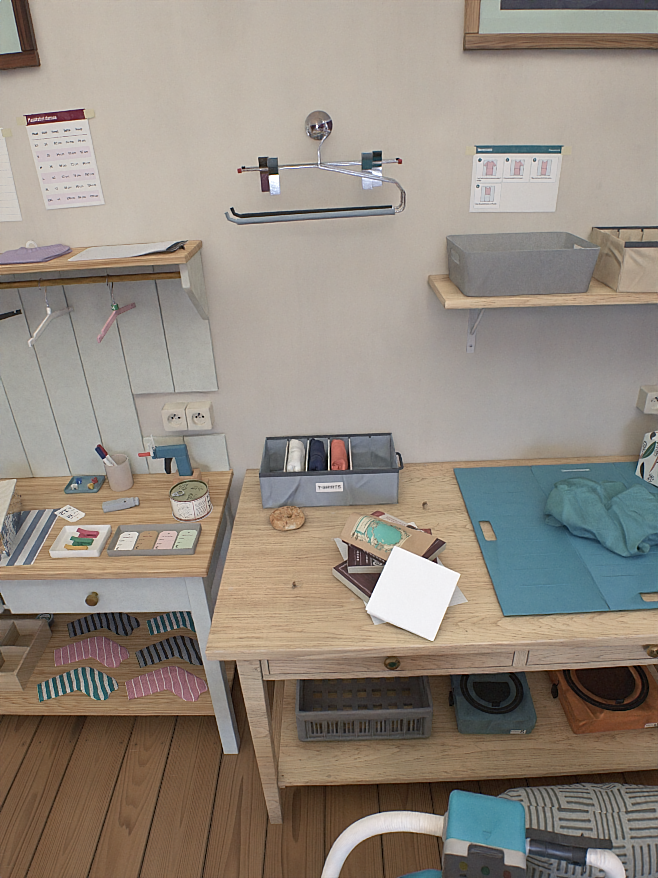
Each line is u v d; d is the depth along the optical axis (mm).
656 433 1546
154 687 1726
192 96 1274
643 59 1230
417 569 1207
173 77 1255
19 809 1606
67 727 1843
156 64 1242
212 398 1639
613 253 1279
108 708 1675
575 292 1274
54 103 1277
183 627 1946
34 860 1483
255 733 1350
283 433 1693
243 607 1247
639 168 1342
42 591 1428
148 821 1574
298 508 1511
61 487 1695
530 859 1135
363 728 1533
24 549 1445
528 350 1567
